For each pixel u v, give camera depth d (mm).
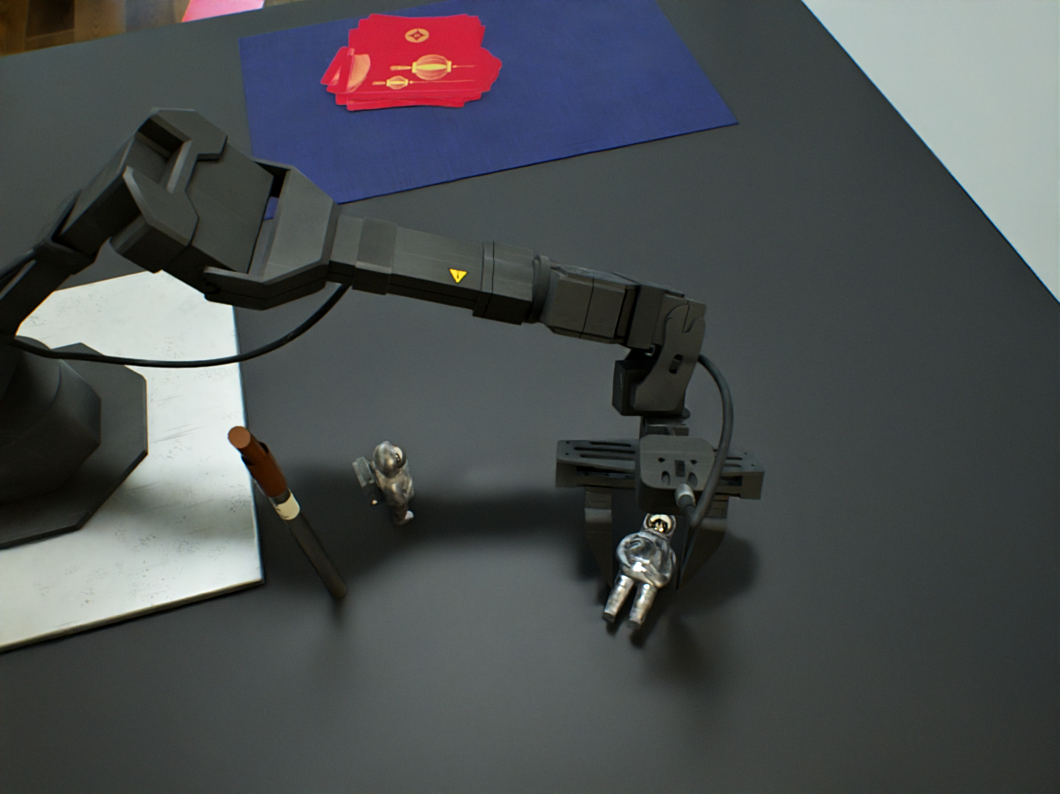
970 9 827
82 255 483
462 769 579
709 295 821
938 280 829
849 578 653
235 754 586
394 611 644
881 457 715
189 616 644
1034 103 779
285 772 579
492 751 585
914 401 747
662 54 1049
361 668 620
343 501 699
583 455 584
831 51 1051
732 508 690
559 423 740
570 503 695
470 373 772
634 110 985
